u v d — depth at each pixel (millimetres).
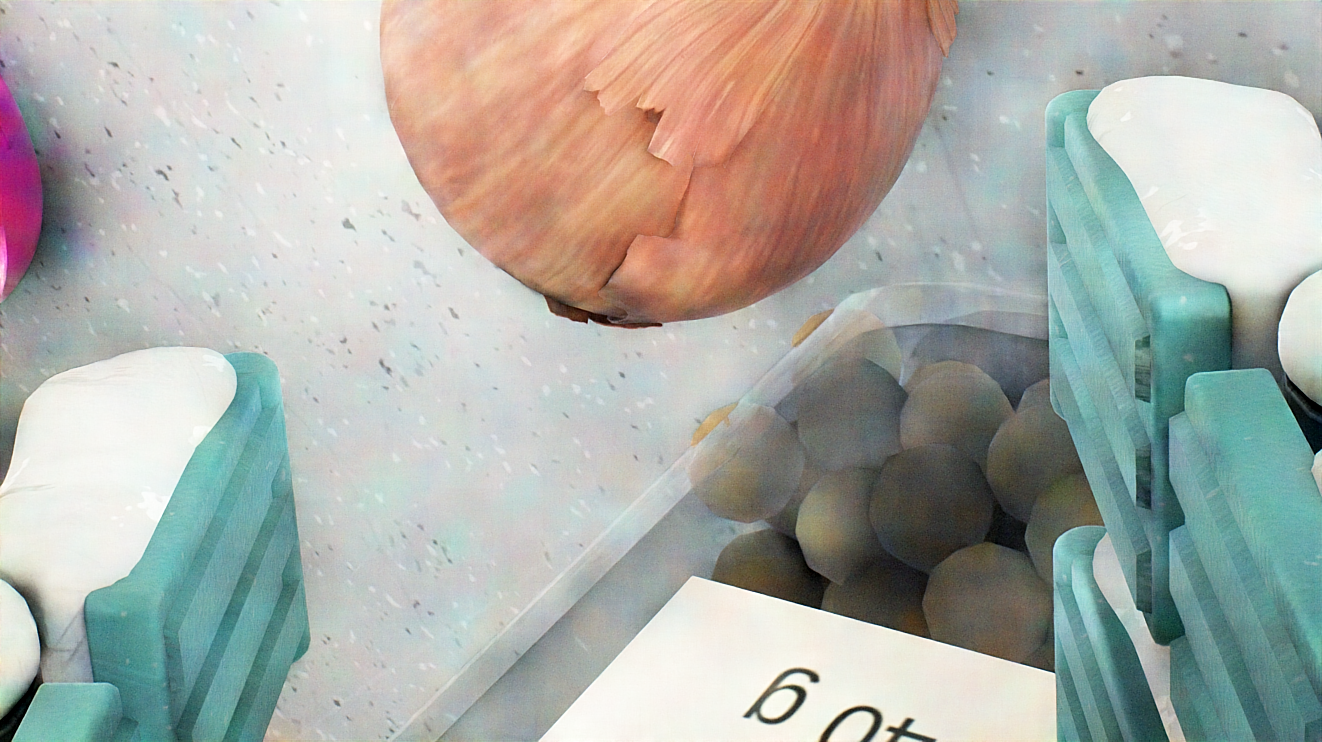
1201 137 144
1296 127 146
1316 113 254
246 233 367
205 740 143
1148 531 136
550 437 351
